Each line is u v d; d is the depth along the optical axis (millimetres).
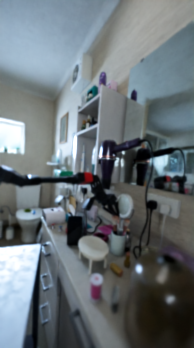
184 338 220
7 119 1982
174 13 565
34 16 1038
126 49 809
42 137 2292
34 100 2154
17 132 2210
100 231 768
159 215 617
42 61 1493
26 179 408
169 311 222
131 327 275
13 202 2177
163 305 227
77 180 512
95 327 308
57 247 593
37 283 672
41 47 1313
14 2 956
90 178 538
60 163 1646
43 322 760
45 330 813
